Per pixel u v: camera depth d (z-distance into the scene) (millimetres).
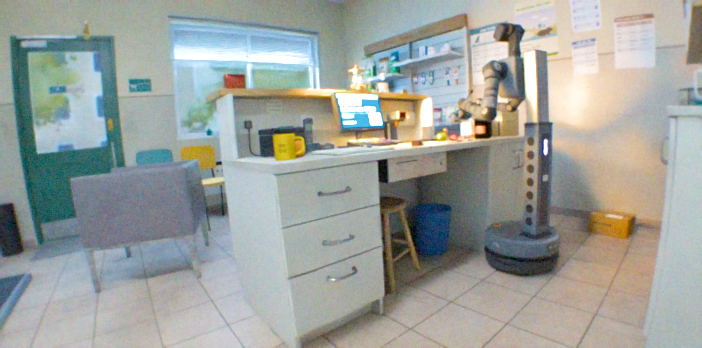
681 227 834
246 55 3818
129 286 1756
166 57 3232
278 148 1143
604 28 2253
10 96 2280
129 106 3038
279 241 1098
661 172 2112
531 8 2675
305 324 1161
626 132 2272
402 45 3916
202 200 2271
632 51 2131
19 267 1980
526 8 2710
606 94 2343
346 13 4667
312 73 4616
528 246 1632
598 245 2007
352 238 1224
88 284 1758
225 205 3846
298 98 1737
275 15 4041
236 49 3734
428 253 2110
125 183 1650
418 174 1527
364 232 1319
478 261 1961
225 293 1694
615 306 1291
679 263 845
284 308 1174
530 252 1634
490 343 1175
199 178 2250
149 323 1370
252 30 3833
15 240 2255
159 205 1738
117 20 2841
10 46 2222
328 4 4563
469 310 1426
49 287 1683
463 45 3271
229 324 1393
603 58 2308
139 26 2997
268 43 3990
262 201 1165
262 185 1141
